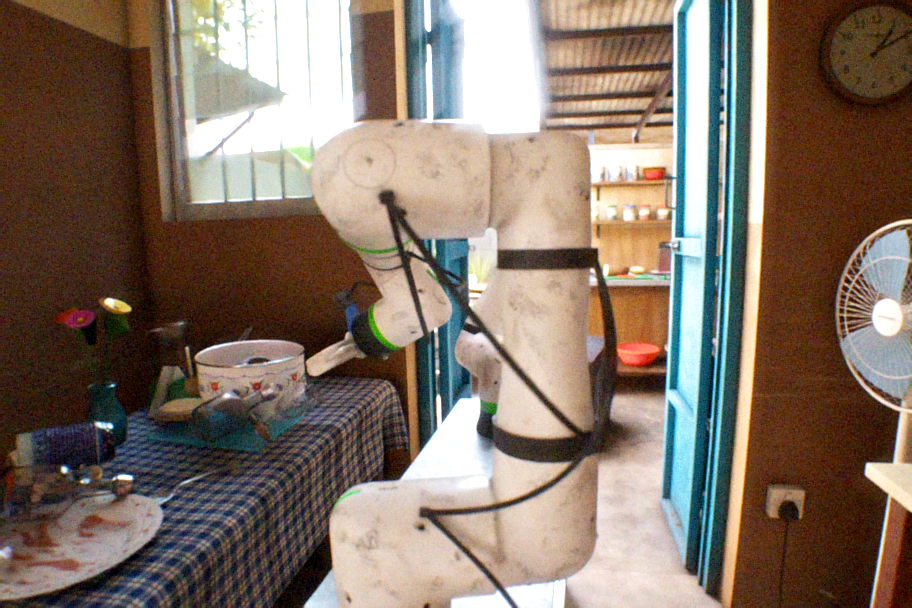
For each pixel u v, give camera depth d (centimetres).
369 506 52.2
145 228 158.8
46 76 124.3
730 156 135.8
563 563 52.5
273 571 80.9
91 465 78.0
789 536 134.1
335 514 52.9
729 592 141.5
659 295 323.7
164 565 60.3
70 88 131.3
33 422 122.2
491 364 126.7
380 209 46.5
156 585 57.0
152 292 161.8
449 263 184.0
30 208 121.4
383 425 137.5
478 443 125.6
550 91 505.9
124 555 59.6
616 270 336.7
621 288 327.7
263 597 77.7
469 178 46.3
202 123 390.7
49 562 60.5
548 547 51.8
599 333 392.3
